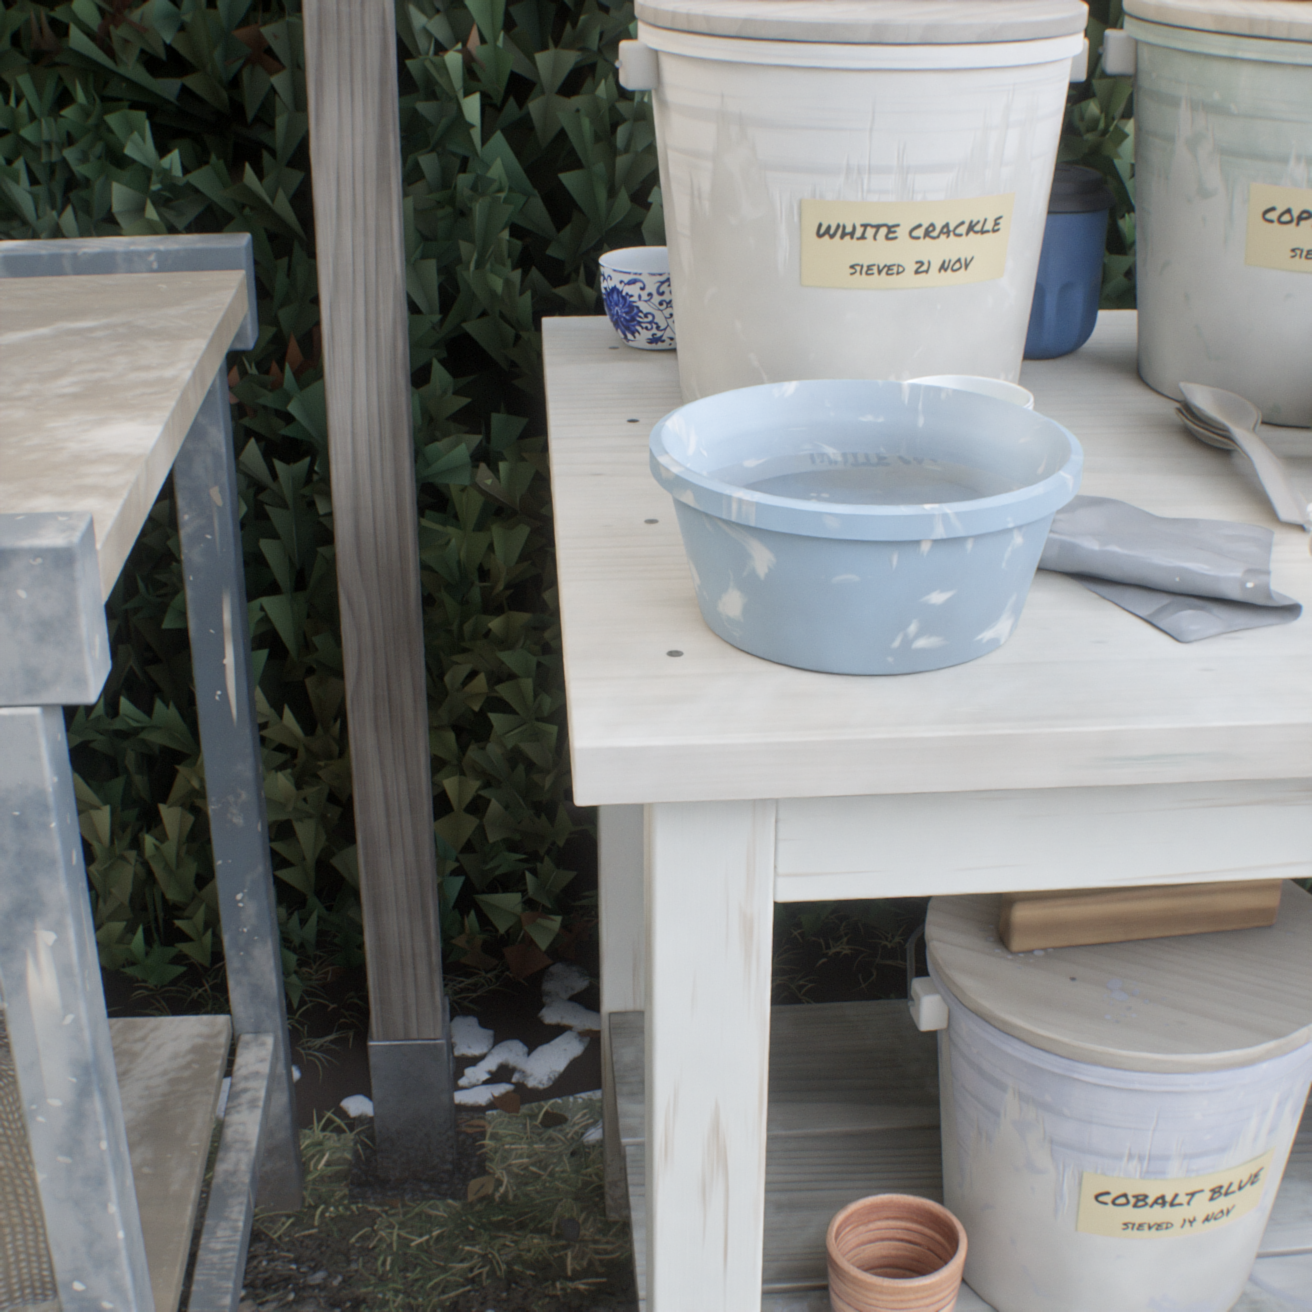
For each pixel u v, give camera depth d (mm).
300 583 1976
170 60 1628
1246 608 918
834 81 1036
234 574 1432
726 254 1115
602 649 885
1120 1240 1175
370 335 1407
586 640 894
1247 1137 1147
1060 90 1106
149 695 2085
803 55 1029
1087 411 1223
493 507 1712
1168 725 816
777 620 853
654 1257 955
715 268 1126
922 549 817
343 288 1392
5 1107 1219
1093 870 890
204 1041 1550
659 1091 913
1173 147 1175
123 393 1067
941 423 965
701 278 1140
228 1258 1343
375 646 1507
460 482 1647
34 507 898
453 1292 1586
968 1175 1233
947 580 831
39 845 863
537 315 1876
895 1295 1162
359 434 1437
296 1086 1839
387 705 1528
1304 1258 1298
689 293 1158
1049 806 874
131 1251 974
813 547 821
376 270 1388
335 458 1443
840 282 1091
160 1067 1517
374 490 1456
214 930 1970
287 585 1740
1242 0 1168
